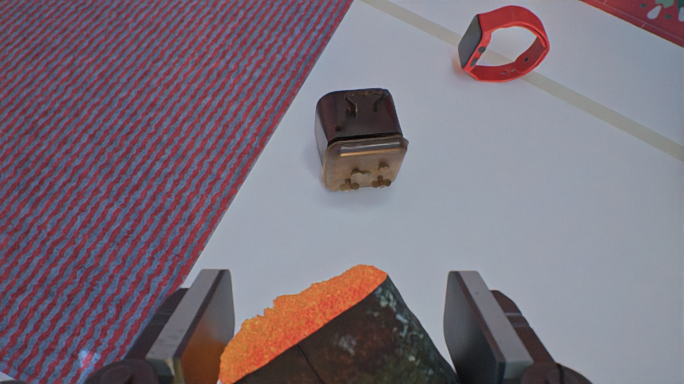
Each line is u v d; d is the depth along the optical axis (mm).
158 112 350
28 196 305
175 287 283
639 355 288
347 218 321
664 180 363
